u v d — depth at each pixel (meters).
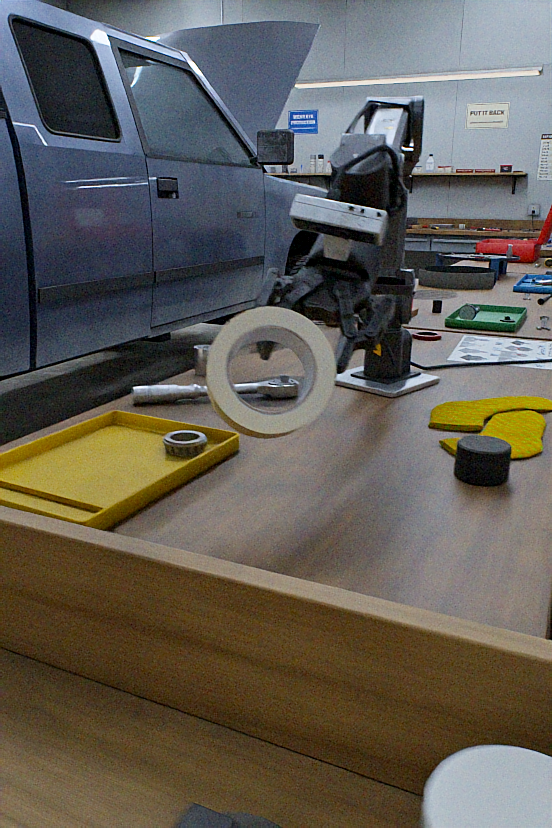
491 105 6.860
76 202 2.527
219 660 0.390
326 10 7.272
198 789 0.360
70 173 2.489
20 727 0.401
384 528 0.651
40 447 0.817
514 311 1.916
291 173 7.643
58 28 2.550
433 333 1.582
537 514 0.685
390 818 0.345
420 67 7.040
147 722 0.406
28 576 0.439
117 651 0.423
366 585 0.554
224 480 0.758
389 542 0.625
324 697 0.366
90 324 2.713
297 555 0.600
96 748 0.386
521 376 1.232
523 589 0.551
